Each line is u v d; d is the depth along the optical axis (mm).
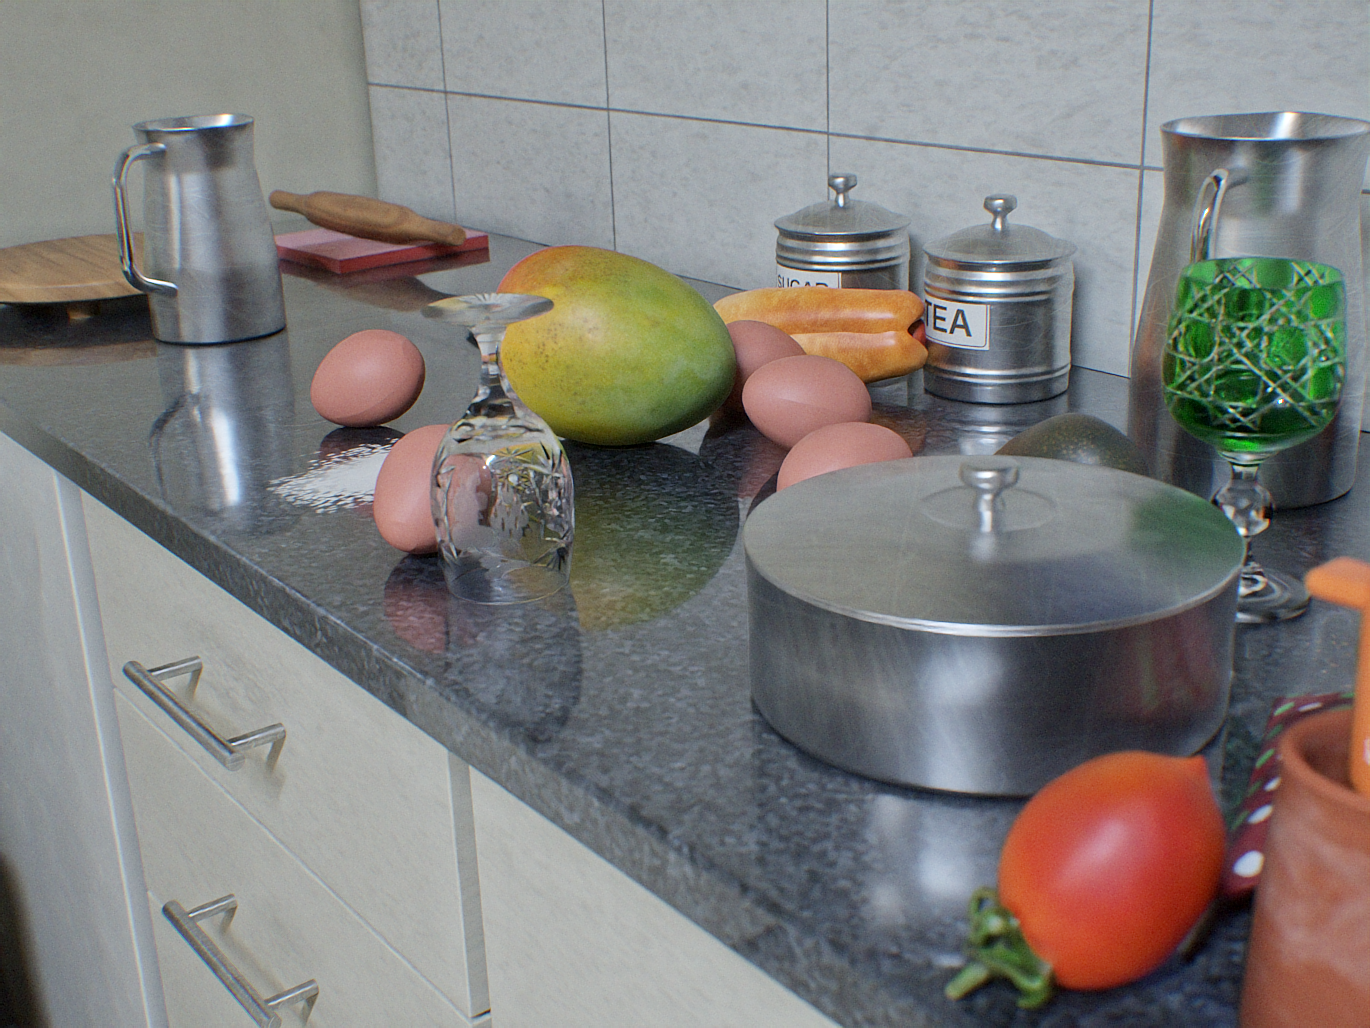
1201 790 461
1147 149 1053
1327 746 444
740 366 1027
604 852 606
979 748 578
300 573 818
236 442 1036
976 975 471
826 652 595
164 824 1233
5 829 1660
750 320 1050
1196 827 451
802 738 619
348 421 1041
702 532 854
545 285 940
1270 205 813
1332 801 407
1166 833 447
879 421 1032
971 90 1159
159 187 1262
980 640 563
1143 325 881
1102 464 755
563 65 1553
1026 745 576
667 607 761
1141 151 1057
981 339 1045
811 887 536
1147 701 581
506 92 1644
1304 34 949
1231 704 649
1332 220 820
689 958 660
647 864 583
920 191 1221
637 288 939
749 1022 635
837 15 1248
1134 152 1062
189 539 900
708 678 688
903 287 1176
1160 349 862
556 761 624
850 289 1082
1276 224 815
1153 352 868
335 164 1875
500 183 1693
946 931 510
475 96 1693
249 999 1019
